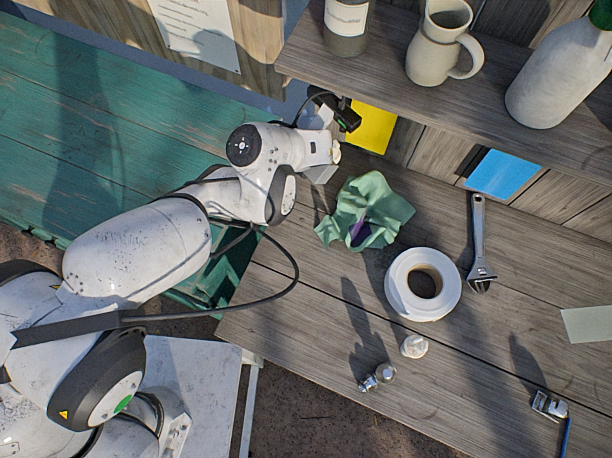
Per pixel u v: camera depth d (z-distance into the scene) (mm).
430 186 1052
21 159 1077
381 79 626
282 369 1730
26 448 474
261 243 998
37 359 424
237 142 684
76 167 1069
